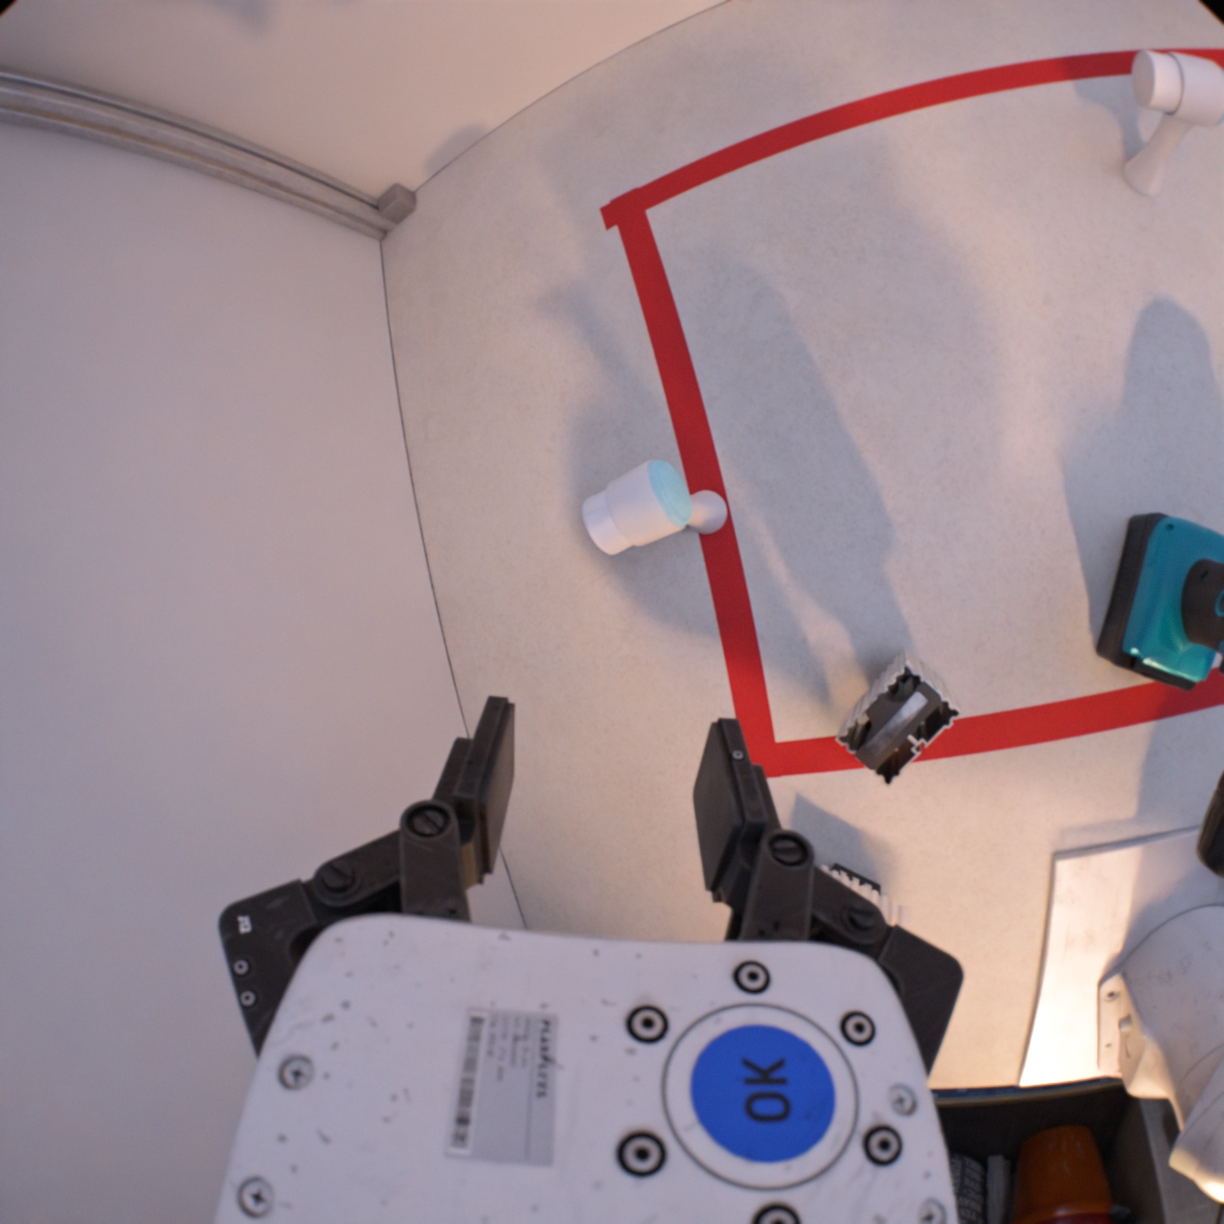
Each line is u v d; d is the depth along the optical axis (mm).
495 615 580
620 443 478
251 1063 303
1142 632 243
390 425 598
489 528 567
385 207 546
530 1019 60
